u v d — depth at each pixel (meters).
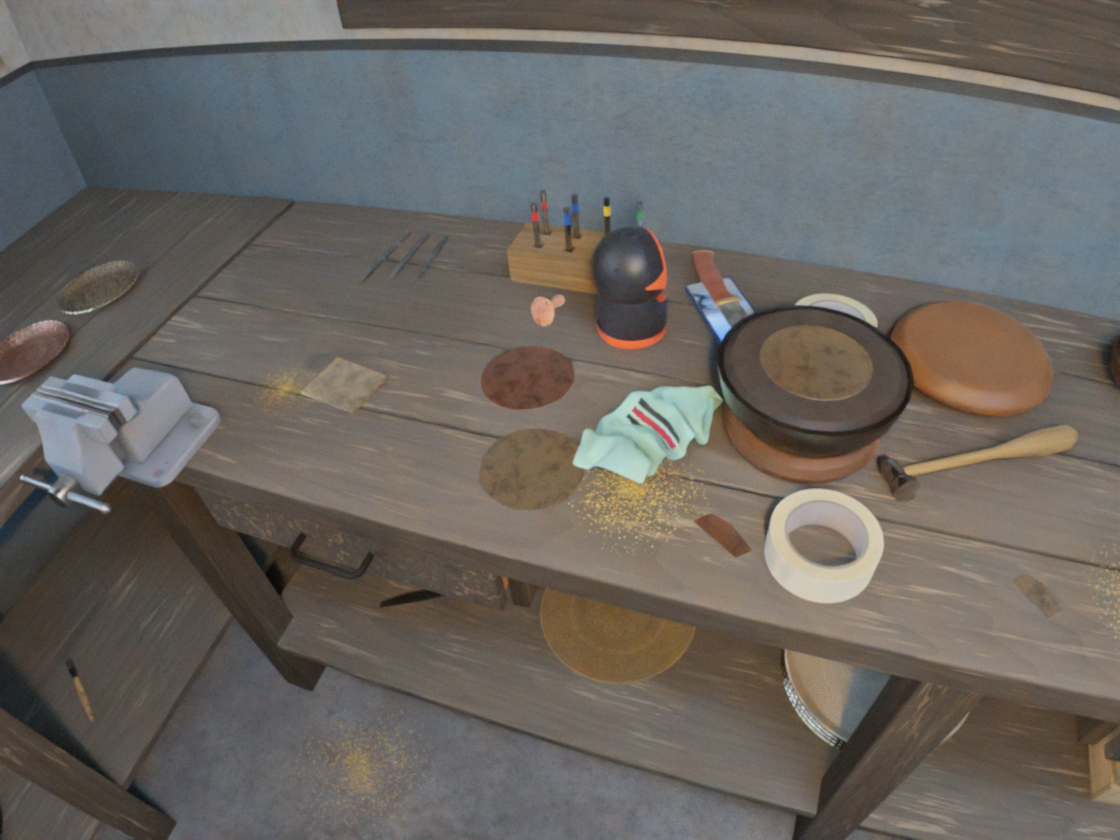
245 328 1.037
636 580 0.712
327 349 0.989
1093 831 1.023
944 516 0.738
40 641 1.383
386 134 1.148
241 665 1.574
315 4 1.012
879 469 0.787
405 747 1.434
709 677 1.276
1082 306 0.958
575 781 1.371
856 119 0.895
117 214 1.346
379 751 1.430
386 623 1.388
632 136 1.020
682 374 0.911
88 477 0.765
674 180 1.049
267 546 1.529
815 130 0.925
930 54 0.786
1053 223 0.893
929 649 0.638
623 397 0.888
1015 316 0.957
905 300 0.991
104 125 1.323
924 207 0.947
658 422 0.838
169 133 1.288
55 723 1.256
